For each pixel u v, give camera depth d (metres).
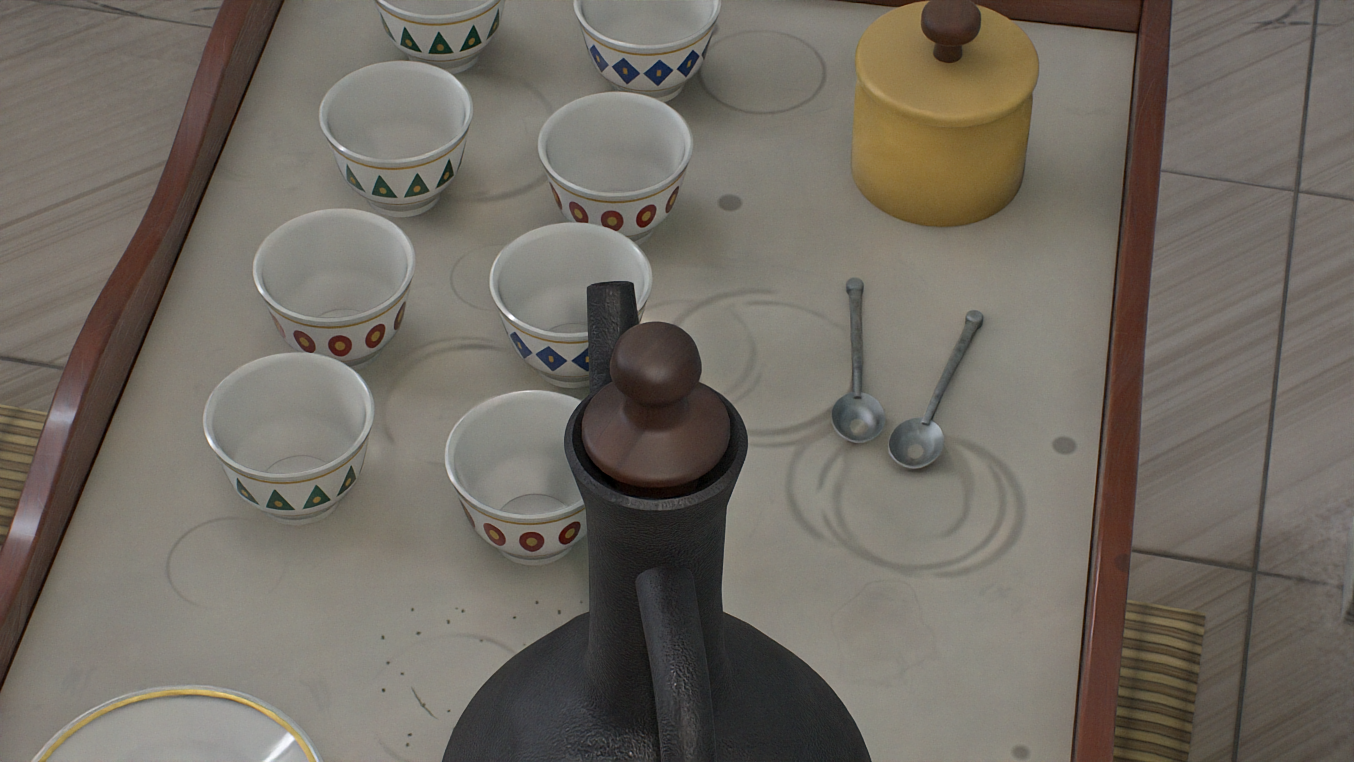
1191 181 1.905
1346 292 1.834
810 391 1.165
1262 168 1.913
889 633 1.080
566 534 1.075
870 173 1.230
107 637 1.077
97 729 1.016
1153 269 1.847
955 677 1.066
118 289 1.161
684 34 1.295
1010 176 1.227
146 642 1.075
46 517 1.089
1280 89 1.968
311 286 1.183
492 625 1.081
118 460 1.137
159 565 1.101
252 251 1.219
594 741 0.878
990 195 1.225
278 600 1.089
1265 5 2.030
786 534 1.113
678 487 0.807
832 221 1.233
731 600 1.090
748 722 0.886
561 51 1.309
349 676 1.065
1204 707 1.608
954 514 1.120
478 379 1.168
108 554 1.104
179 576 1.097
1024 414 1.156
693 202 1.241
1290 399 1.770
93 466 1.135
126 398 1.160
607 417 0.801
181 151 1.229
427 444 1.144
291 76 1.296
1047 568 1.102
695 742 0.790
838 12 1.329
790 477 1.133
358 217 1.169
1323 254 1.858
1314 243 1.865
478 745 0.916
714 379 1.169
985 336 1.186
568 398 1.098
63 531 1.114
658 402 0.780
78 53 1.988
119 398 1.162
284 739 1.013
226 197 1.241
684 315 1.193
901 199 1.225
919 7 1.232
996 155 1.208
